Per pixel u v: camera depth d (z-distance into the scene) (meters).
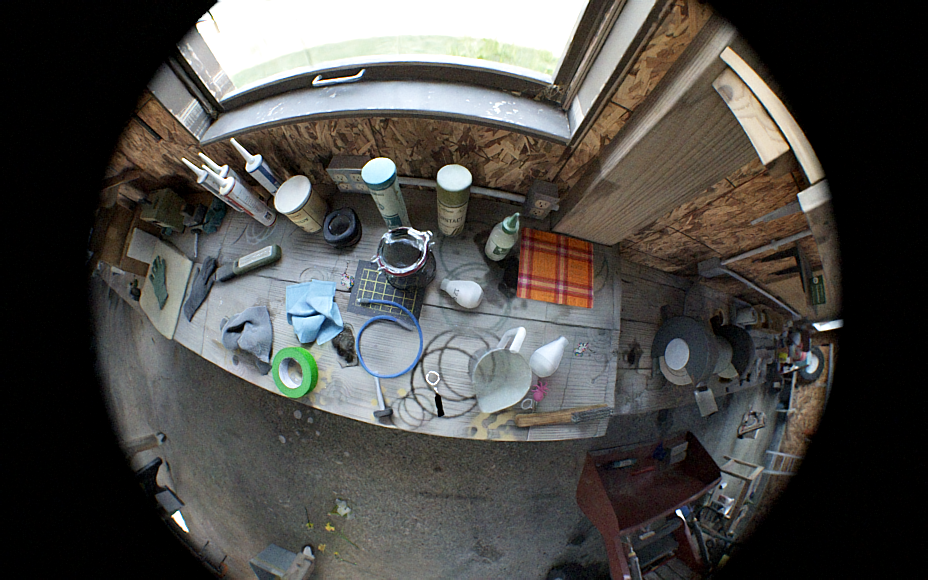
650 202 0.376
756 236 0.354
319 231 0.549
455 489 1.270
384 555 1.072
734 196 0.290
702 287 0.836
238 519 0.899
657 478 1.280
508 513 1.250
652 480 1.275
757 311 0.788
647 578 0.484
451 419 0.499
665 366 0.582
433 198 0.592
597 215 0.481
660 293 0.797
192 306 0.450
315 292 0.509
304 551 0.879
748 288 0.695
